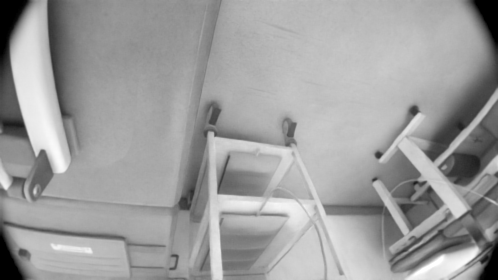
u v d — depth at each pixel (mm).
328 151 1414
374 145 1447
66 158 340
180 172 461
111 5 247
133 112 348
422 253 1200
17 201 441
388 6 873
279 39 913
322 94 1124
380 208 2018
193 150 1238
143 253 663
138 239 603
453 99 1284
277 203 800
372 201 1949
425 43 1008
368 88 1140
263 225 836
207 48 316
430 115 1345
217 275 556
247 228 822
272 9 832
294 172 1501
